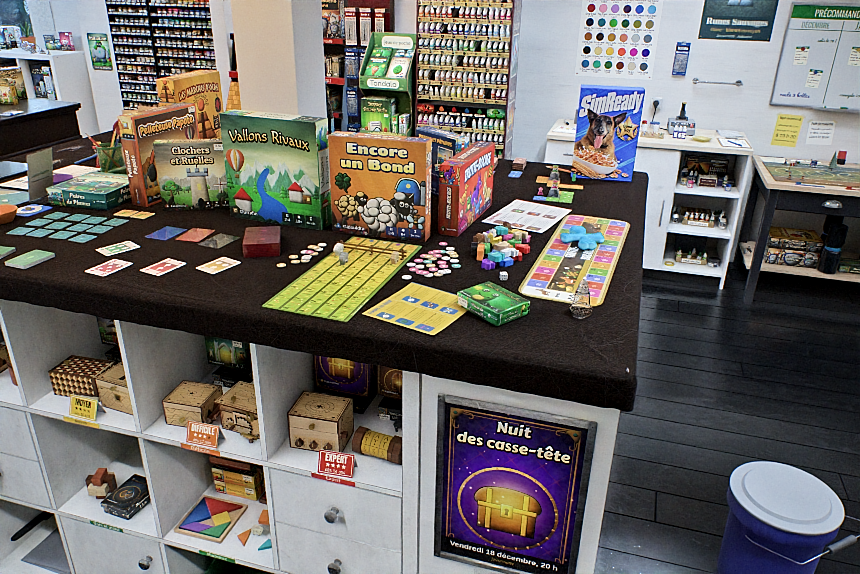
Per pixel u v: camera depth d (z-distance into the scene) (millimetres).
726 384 3324
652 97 4466
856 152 4277
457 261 1686
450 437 1409
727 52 4261
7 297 1597
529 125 4801
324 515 1577
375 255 1712
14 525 2231
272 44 2009
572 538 1423
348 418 1653
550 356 1276
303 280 1565
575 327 1383
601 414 1287
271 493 1643
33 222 1885
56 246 1732
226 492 1994
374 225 1827
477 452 1404
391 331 1353
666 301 4168
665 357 3550
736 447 2876
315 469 1578
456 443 1411
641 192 2269
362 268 1635
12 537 2199
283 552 1716
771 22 4128
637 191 2280
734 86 4327
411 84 4337
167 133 2054
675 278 4447
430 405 1396
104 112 5944
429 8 4136
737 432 2971
